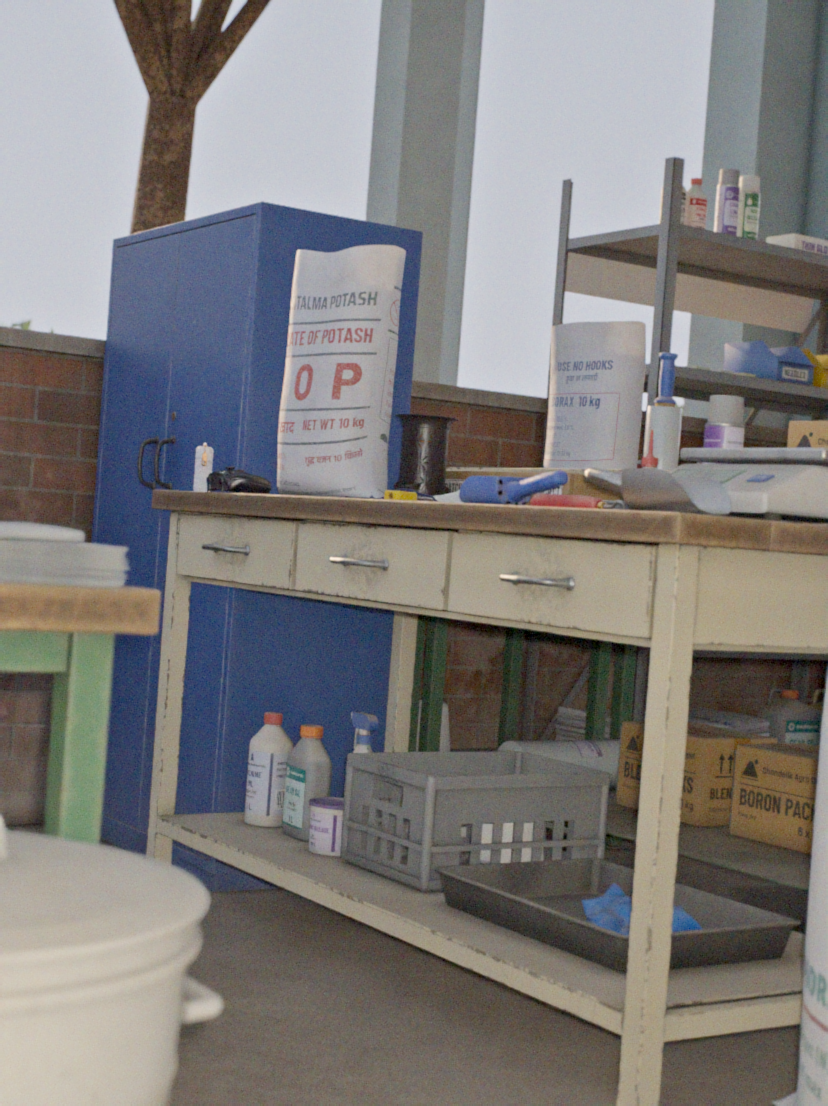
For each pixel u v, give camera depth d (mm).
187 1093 2433
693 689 5602
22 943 1027
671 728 2261
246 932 3411
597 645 4750
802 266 5340
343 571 2953
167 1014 1146
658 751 2262
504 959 2517
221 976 3069
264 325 3748
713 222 6311
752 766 3754
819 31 6471
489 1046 2764
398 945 3395
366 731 3612
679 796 2275
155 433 4118
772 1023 2402
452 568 2680
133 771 4119
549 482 2537
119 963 1073
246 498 3200
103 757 1578
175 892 1186
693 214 4986
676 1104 2541
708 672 5635
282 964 3183
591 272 5296
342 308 3210
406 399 3957
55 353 4361
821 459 2423
